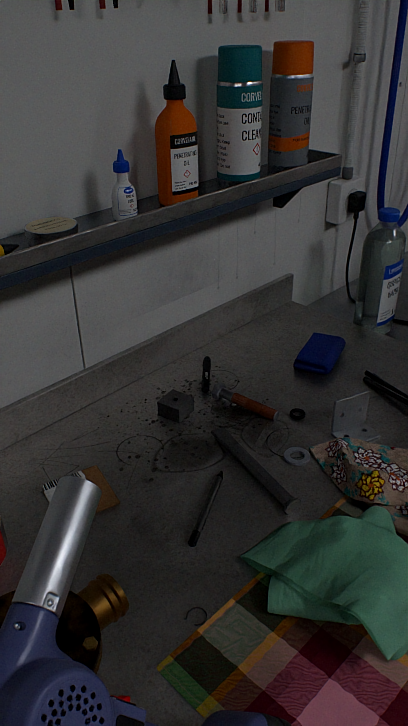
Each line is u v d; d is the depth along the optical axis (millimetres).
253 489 791
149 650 597
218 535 724
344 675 569
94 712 356
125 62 781
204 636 608
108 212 826
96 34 737
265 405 925
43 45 695
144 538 722
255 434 891
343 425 885
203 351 1103
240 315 1168
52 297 857
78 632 468
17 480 814
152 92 829
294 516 748
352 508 757
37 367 883
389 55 1240
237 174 896
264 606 637
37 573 406
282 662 582
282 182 927
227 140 875
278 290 1231
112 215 814
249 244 1135
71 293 879
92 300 911
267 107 1006
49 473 825
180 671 576
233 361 1071
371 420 915
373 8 1144
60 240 677
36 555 416
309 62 904
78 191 802
